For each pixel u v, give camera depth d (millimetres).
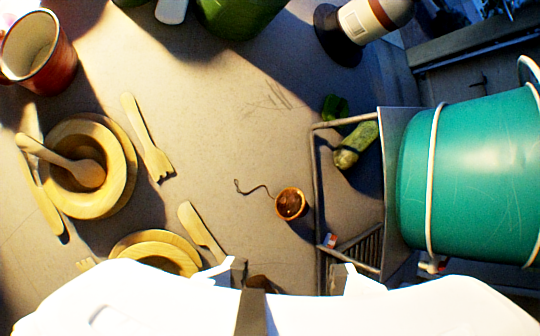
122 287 63
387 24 313
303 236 323
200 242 245
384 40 2014
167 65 268
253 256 280
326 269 336
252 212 291
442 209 154
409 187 197
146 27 260
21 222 141
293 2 394
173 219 242
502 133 109
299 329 51
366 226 400
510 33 930
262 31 346
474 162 132
